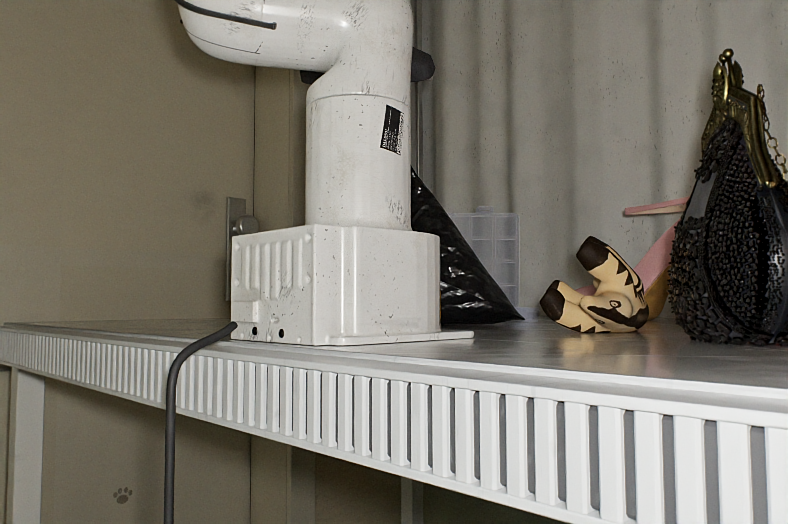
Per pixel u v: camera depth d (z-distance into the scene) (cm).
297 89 141.9
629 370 25.2
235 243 47.3
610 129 114.7
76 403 124.1
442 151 143.2
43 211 121.9
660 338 46.7
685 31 106.1
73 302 124.6
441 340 45.2
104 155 129.9
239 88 151.2
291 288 41.8
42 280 121.2
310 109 47.8
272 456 141.2
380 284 42.3
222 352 39.3
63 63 125.6
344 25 46.3
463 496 145.7
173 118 140.0
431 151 149.6
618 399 20.5
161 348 45.6
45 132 122.8
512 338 47.4
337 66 46.7
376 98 46.2
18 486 88.3
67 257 124.3
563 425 22.4
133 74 134.6
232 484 145.0
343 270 41.3
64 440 122.3
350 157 45.6
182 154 141.0
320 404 32.5
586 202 116.6
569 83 121.0
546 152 126.0
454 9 143.8
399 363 31.6
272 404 35.1
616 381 23.9
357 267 41.1
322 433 31.8
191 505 138.4
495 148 135.1
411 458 27.2
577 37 119.7
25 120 120.6
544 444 22.5
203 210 143.6
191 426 139.2
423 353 33.8
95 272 127.6
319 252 40.3
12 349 76.0
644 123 112.0
